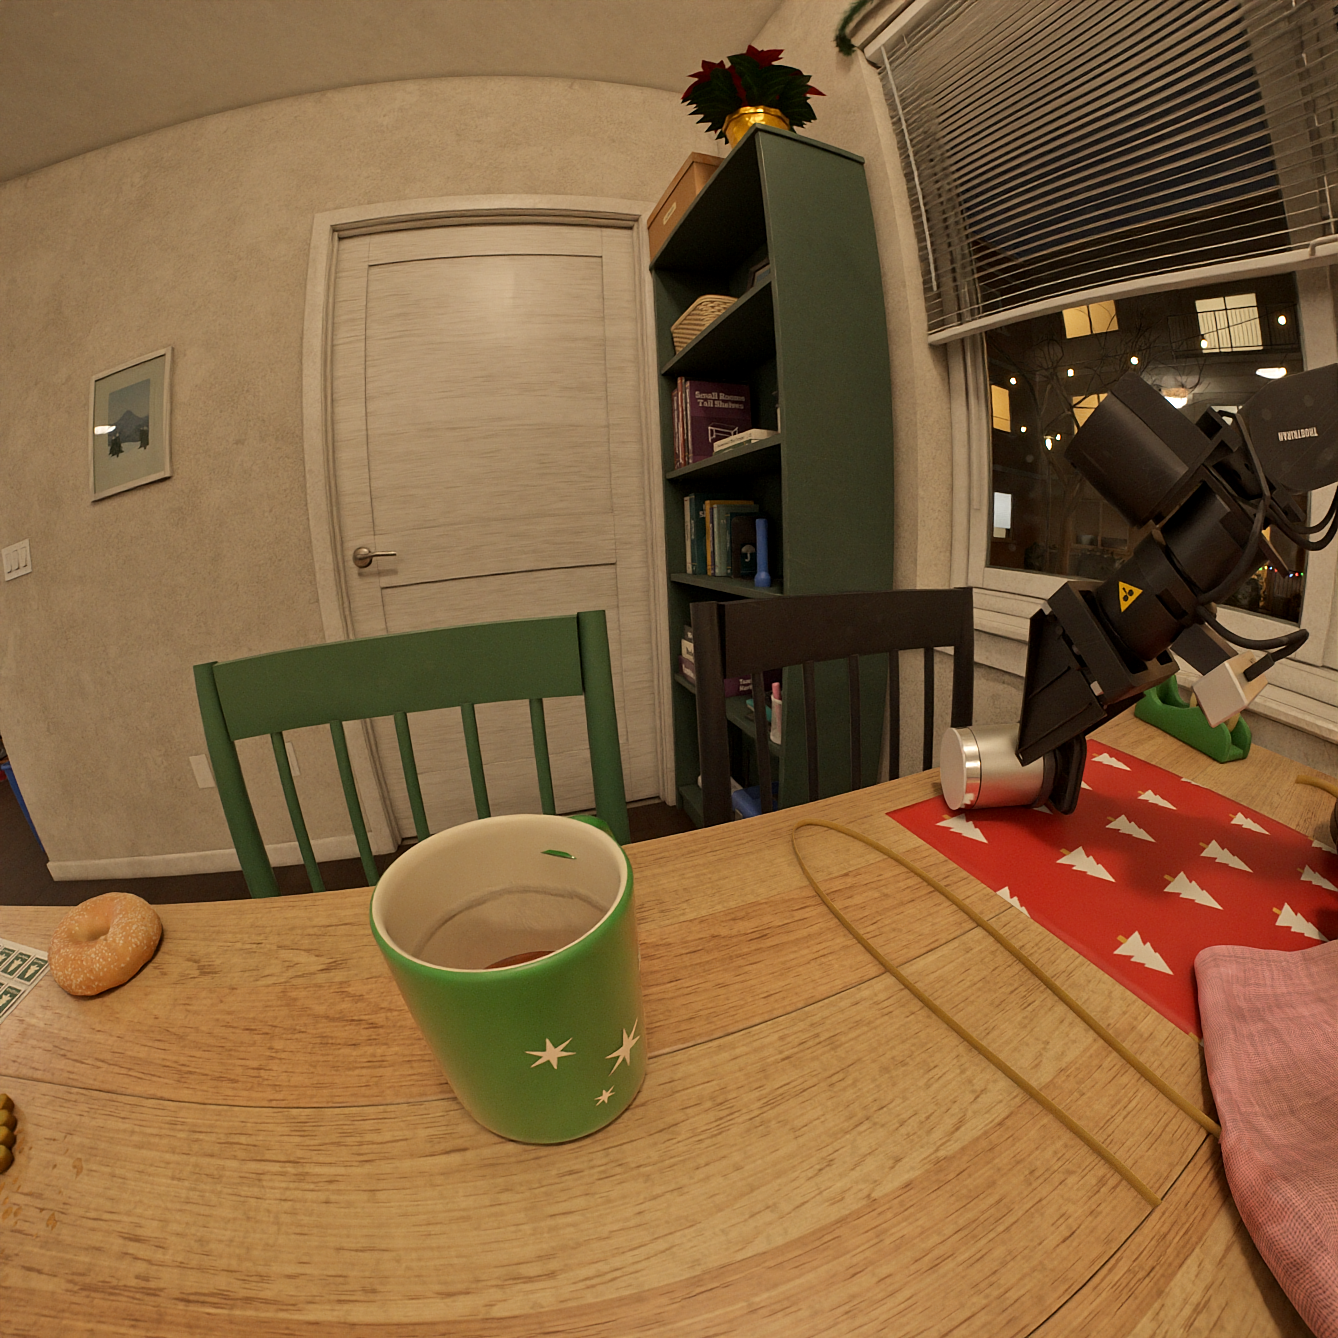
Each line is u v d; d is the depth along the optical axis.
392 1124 0.142
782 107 0.677
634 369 1.460
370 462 1.312
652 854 0.321
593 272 1.327
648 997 0.212
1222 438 0.144
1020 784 0.304
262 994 0.191
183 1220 0.074
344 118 0.814
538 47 0.799
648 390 1.438
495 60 0.825
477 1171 0.129
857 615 0.551
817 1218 0.110
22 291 0.567
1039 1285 0.065
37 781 1.047
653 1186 0.127
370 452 1.303
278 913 0.252
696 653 0.486
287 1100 0.140
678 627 1.643
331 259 1.030
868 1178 0.121
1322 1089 0.066
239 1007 0.180
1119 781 0.346
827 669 1.018
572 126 1.060
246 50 0.461
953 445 0.899
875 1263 0.090
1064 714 0.270
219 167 0.726
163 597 1.134
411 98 0.857
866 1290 0.082
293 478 1.193
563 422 1.456
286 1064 0.157
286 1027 0.176
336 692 0.417
